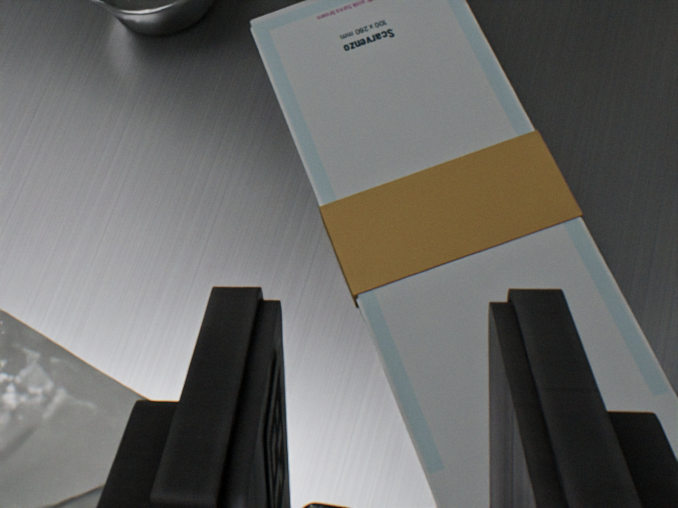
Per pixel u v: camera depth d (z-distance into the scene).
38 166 0.589
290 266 0.534
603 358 0.469
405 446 0.482
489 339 0.120
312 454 0.488
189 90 0.594
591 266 0.489
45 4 0.642
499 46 0.571
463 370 0.478
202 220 0.555
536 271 0.493
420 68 0.555
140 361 0.525
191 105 0.589
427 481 0.463
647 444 0.104
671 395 0.457
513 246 0.501
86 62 0.616
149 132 0.586
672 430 0.450
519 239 0.502
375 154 0.537
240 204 0.555
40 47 0.627
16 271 0.561
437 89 0.547
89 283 0.550
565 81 0.554
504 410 0.107
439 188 0.520
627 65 0.551
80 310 0.544
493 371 0.117
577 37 0.564
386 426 0.488
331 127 0.548
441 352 0.484
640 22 0.562
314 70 0.566
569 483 0.086
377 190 0.526
